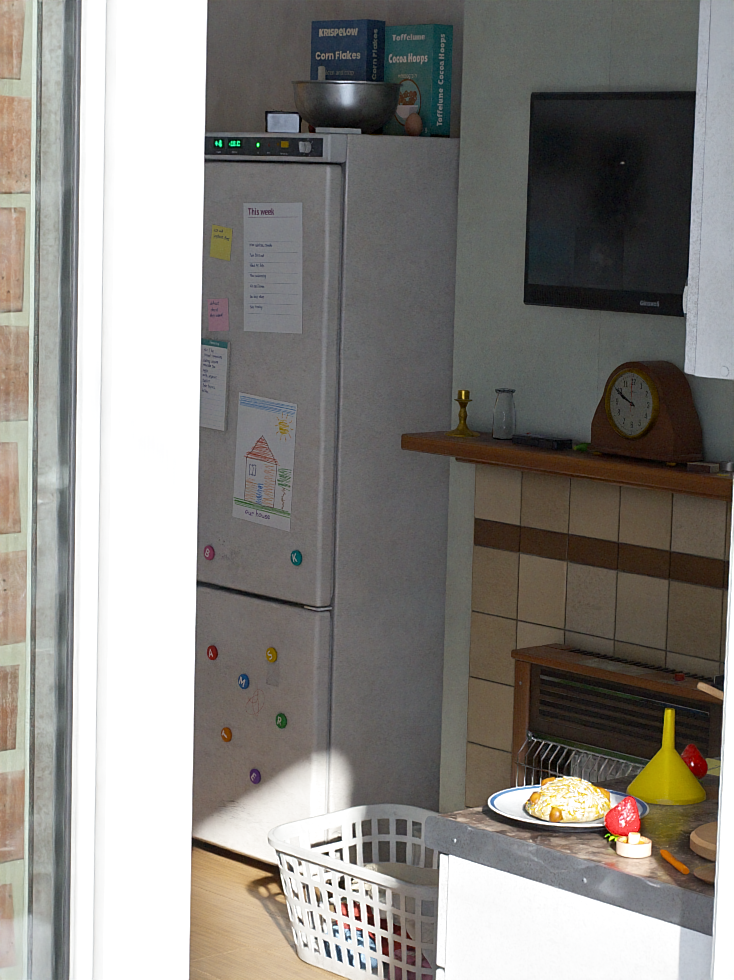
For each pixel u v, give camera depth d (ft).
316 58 20.353
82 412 5.127
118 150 5.088
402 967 16.842
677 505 17.299
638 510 17.564
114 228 5.106
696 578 17.213
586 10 17.755
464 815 9.999
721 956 8.553
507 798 10.088
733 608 8.415
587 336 17.949
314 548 18.944
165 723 5.381
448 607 19.190
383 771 19.617
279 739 19.395
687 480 16.466
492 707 18.764
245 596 19.621
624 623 17.732
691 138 16.730
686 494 17.051
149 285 5.203
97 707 5.247
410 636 19.650
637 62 17.437
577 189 17.517
